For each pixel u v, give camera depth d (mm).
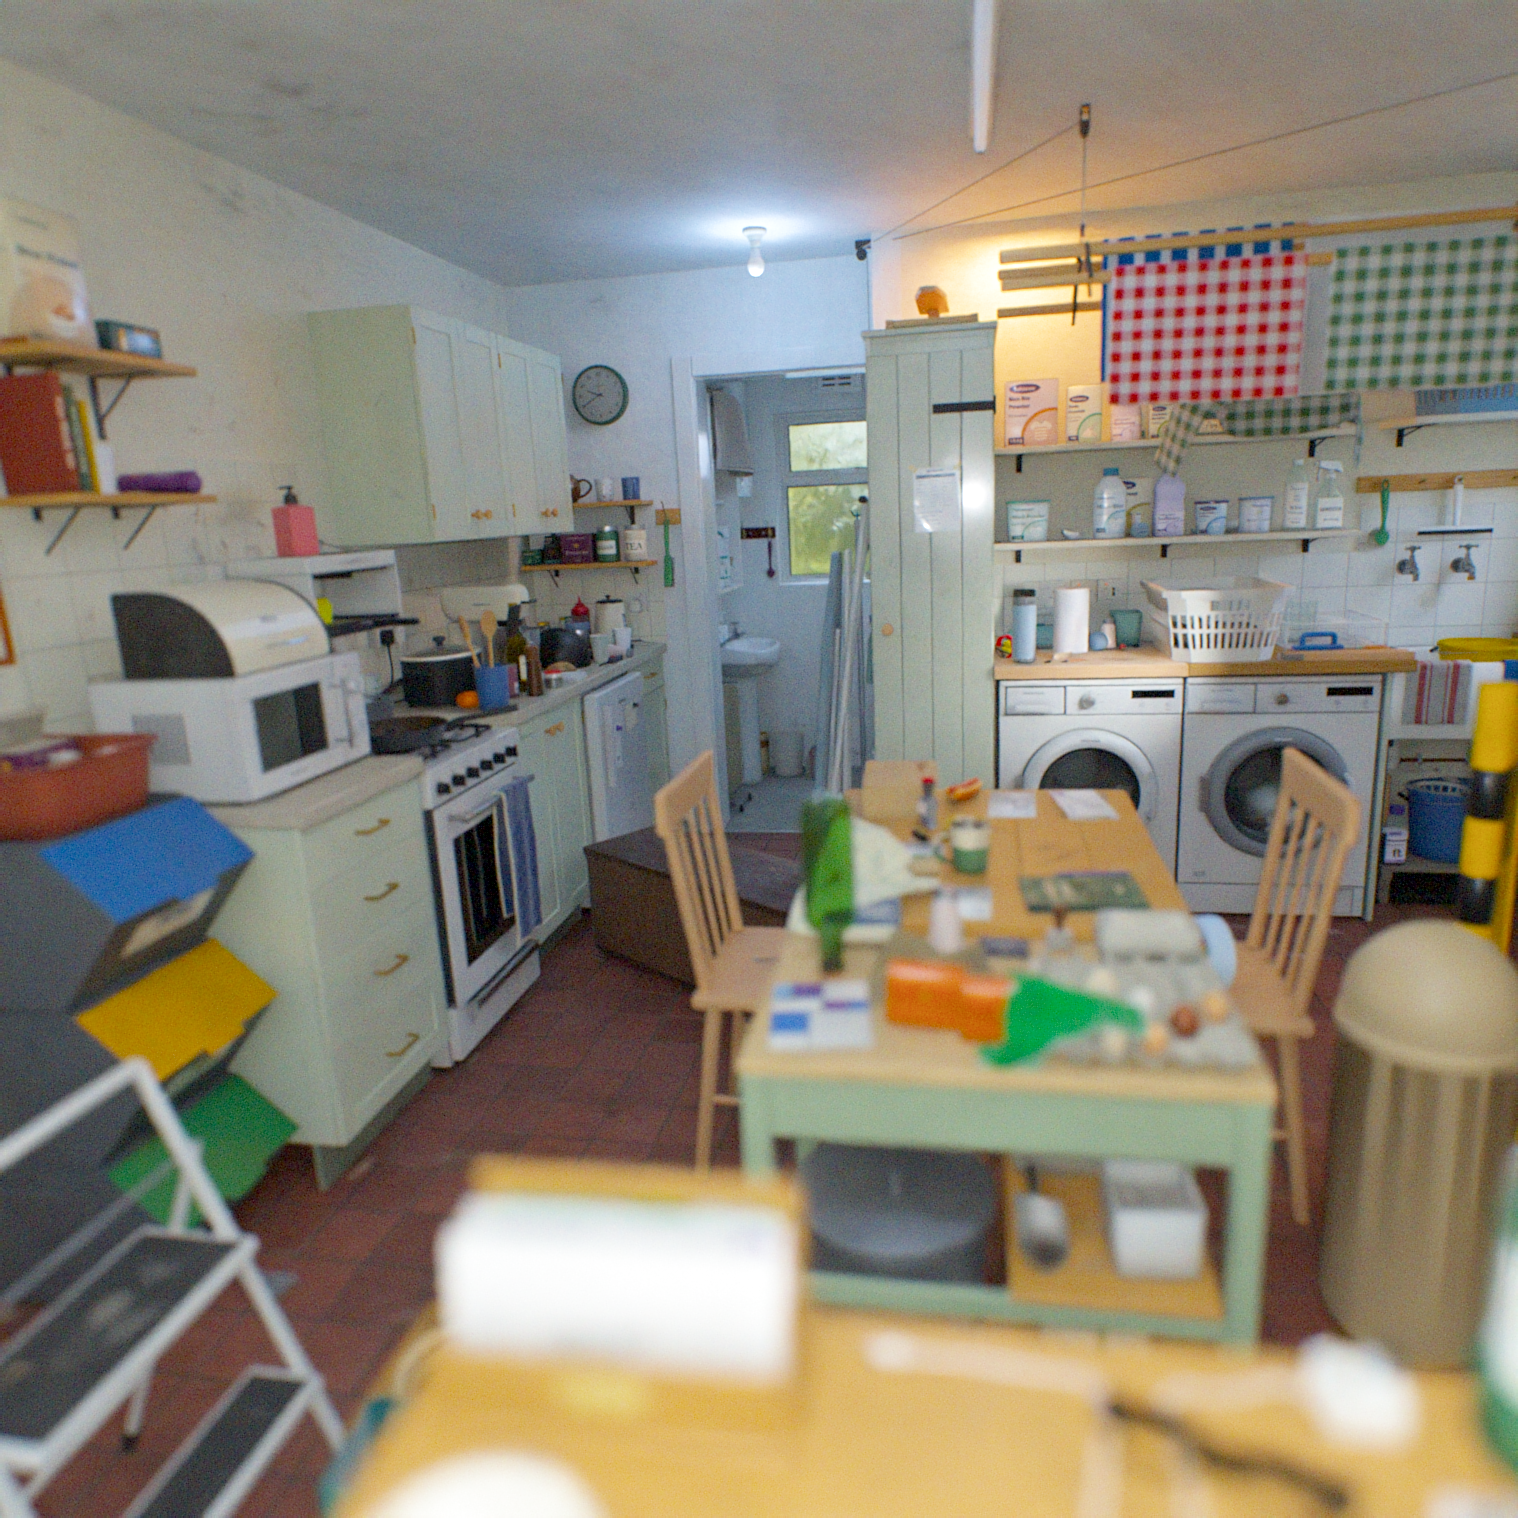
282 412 3092
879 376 3493
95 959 1856
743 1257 669
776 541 5897
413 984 2659
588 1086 2795
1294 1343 1846
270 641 2349
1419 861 3761
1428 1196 1696
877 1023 1549
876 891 1934
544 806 3483
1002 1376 717
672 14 2147
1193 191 3599
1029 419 3841
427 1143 2571
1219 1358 723
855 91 2591
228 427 2866
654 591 4748
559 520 4280
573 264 4207
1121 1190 1560
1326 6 2252
